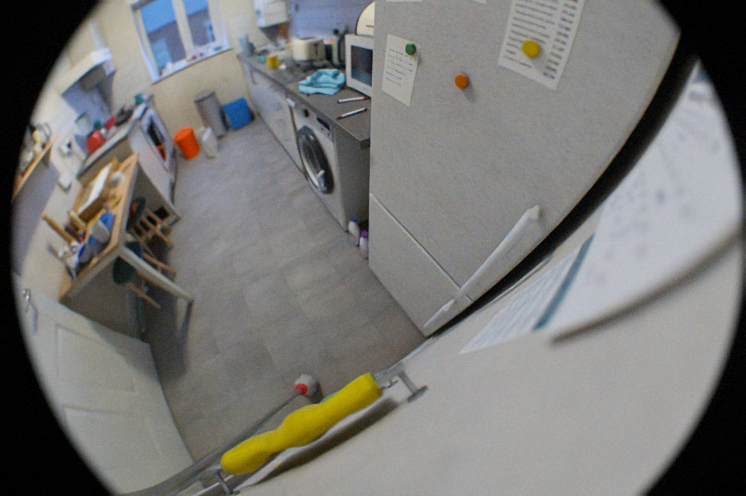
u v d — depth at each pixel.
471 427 0.092
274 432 0.208
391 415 0.231
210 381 0.966
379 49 0.421
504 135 0.319
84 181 0.772
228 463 0.160
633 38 0.079
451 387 0.186
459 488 0.050
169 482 0.090
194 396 0.891
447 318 0.834
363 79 0.841
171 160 1.805
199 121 2.208
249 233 1.552
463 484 0.051
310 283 1.369
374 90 0.523
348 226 1.549
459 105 0.358
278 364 1.085
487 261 0.425
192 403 0.863
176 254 1.409
